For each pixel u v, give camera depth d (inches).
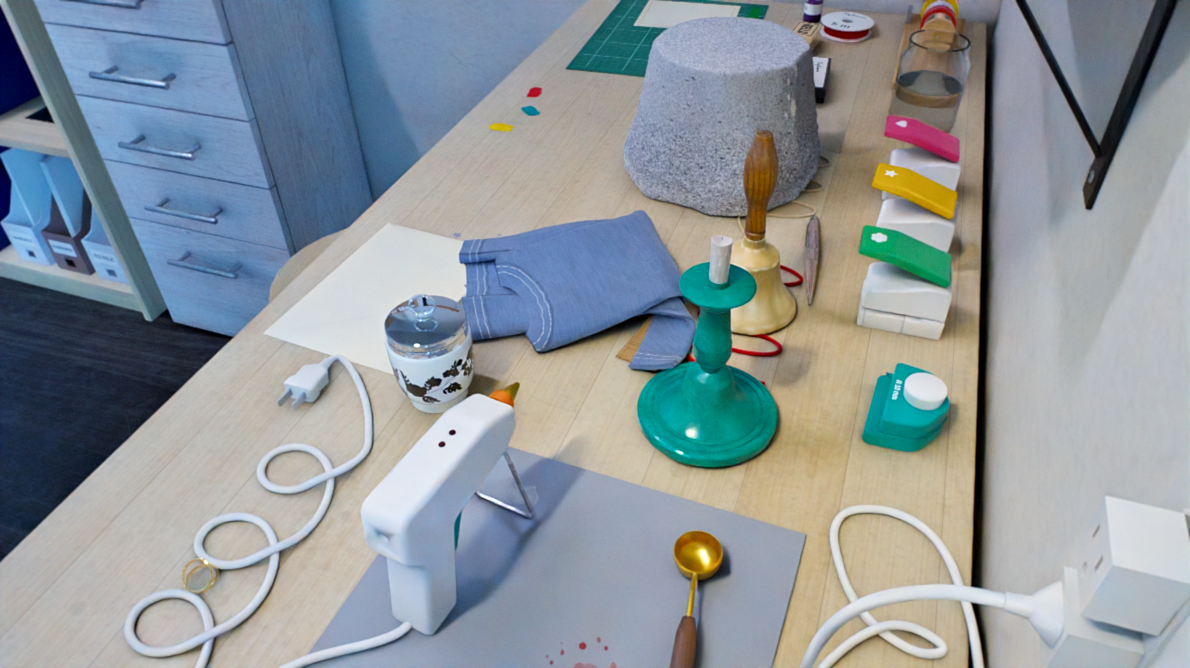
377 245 31.56
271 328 27.97
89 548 21.53
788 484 22.62
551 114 39.89
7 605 20.29
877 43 45.63
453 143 37.90
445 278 29.84
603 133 38.29
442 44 61.72
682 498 22.25
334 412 25.09
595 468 23.21
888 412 23.03
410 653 19.06
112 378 70.51
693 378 23.17
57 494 61.03
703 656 18.84
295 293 29.63
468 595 20.17
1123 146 17.42
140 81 55.80
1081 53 23.43
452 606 19.72
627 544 21.18
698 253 30.90
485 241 30.53
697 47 31.88
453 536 18.76
